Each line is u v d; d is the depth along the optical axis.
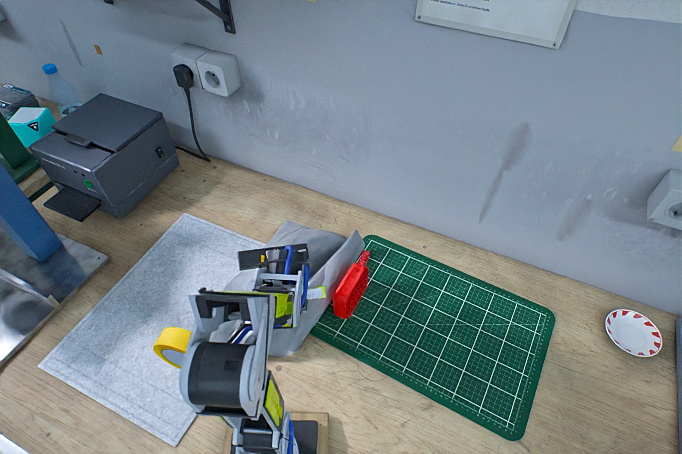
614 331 0.884
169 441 0.750
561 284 0.965
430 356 0.850
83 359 0.847
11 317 0.895
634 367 0.840
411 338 0.875
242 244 1.036
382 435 0.760
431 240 1.047
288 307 0.559
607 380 0.824
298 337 0.847
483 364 0.840
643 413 0.784
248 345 0.408
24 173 1.185
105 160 0.989
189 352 0.395
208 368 0.384
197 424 0.772
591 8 0.611
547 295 0.946
